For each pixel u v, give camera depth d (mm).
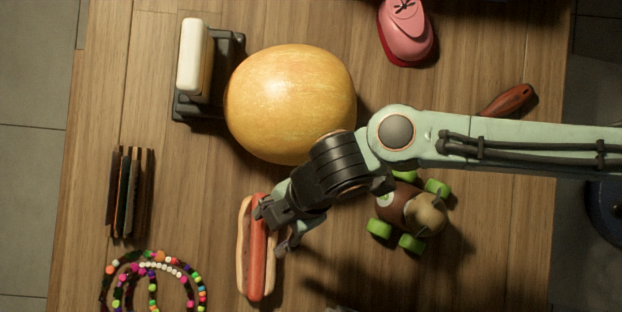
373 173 528
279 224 605
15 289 1678
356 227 792
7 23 1700
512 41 806
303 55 679
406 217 728
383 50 801
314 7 800
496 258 796
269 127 664
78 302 778
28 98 1695
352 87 698
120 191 732
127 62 791
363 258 791
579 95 974
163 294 782
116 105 788
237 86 681
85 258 780
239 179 789
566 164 481
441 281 793
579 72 975
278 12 798
